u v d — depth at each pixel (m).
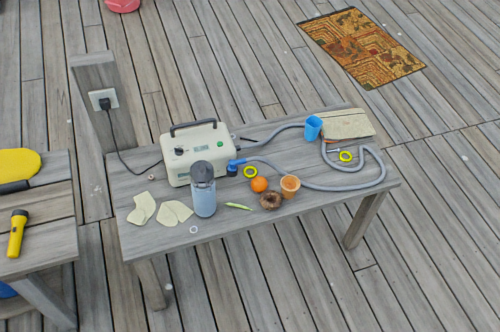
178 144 1.467
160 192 1.515
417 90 2.916
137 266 1.449
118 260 1.990
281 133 1.737
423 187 2.393
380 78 2.964
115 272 1.953
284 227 2.167
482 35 3.401
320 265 2.063
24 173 1.457
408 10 3.552
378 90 2.893
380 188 1.600
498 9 3.672
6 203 1.398
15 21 3.065
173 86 2.761
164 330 1.809
